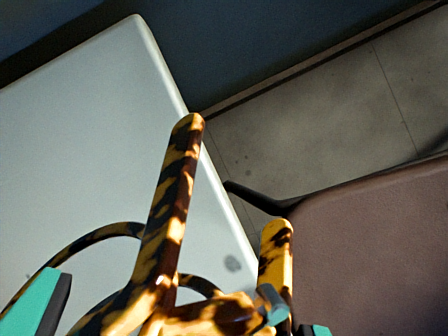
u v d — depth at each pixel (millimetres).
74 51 208
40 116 216
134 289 67
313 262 489
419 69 833
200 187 209
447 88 831
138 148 210
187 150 84
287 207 528
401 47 832
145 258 71
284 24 443
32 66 256
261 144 903
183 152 84
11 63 239
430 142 851
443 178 453
